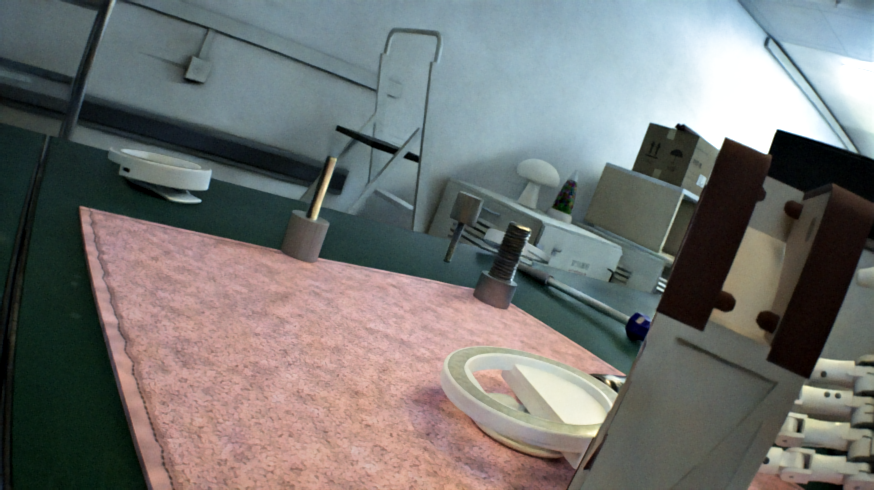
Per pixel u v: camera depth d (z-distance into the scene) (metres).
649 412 0.088
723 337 0.084
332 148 2.700
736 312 0.093
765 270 0.098
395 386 0.263
